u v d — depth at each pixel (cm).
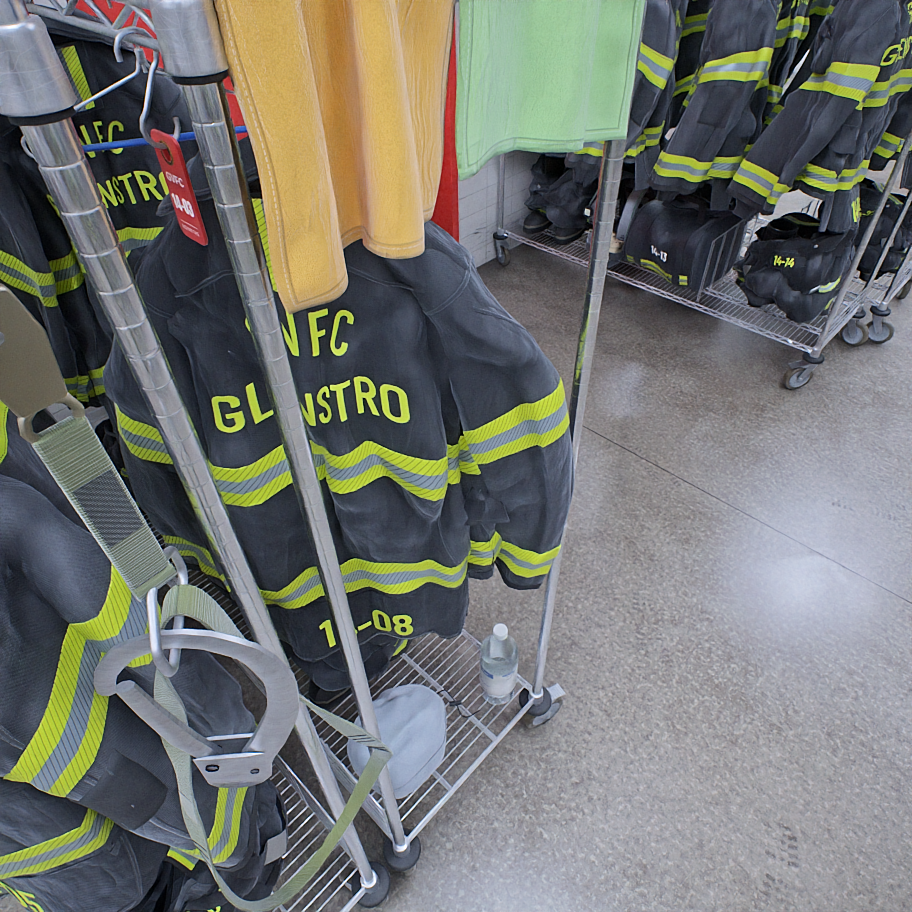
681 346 318.8
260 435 91.2
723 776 174.6
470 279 78.5
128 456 103.3
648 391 294.0
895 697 189.2
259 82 39.1
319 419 87.8
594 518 240.7
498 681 158.8
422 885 158.0
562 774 175.8
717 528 236.0
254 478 94.4
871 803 169.0
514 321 80.8
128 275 40.8
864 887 155.7
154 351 44.4
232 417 88.0
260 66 38.5
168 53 37.1
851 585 217.2
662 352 315.5
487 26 50.1
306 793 143.2
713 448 266.3
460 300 77.4
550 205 348.9
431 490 94.5
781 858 160.5
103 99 130.8
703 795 171.3
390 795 122.3
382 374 85.0
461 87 51.4
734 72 236.3
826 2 311.4
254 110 40.2
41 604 58.6
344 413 87.3
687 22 321.0
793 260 272.2
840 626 206.2
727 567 223.5
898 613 209.1
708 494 248.1
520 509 107.0
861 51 204.4
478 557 116.6
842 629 205.5
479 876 159.1
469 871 159.9
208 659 69.6
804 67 277.9
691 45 329.1
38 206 137.4
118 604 58.1
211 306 80.0
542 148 62.1
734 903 154.0
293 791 174.2
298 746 182.8
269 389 54.8
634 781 174.1
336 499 96.9
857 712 186.3
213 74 38.3
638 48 68.1
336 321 79.8
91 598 56.3
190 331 82.7
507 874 159.3
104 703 64.0
